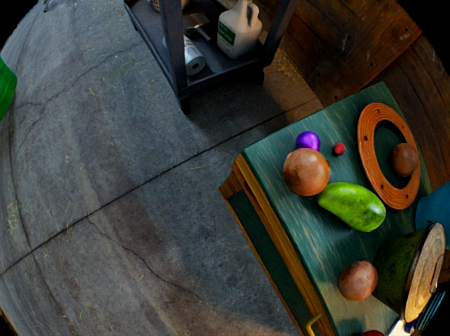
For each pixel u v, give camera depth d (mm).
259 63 765
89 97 895
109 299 748
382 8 321
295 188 281
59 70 911
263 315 794
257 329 779
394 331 276
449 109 288
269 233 430
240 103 949
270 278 749
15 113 841
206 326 767
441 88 288
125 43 968
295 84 1001
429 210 286
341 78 775
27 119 844
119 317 737
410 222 341
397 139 373
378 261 300
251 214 539
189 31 741
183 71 601
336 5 535
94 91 903
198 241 829
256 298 806
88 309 725
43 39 955
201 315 775
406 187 330
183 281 795
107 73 926
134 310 751
